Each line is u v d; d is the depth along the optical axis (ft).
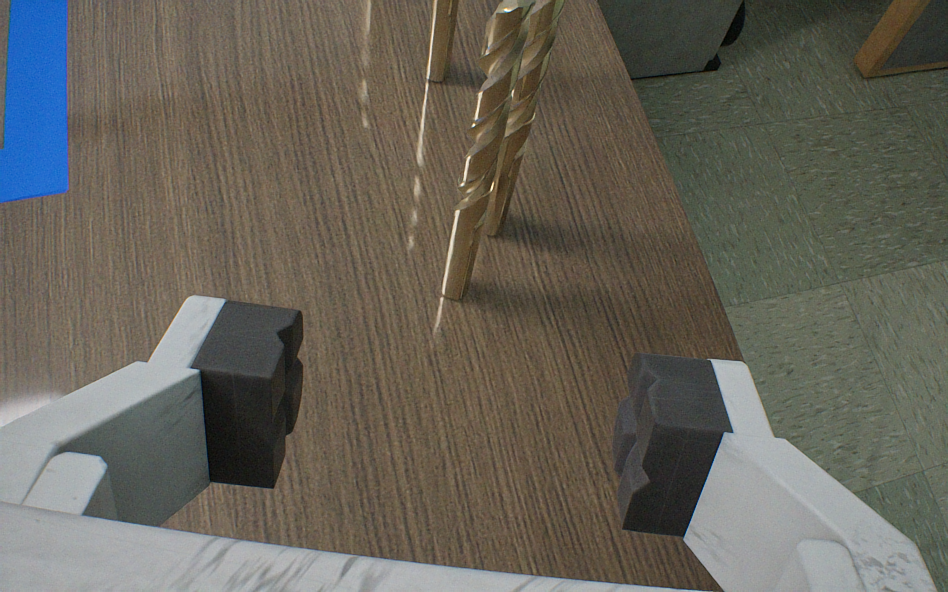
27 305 0.810
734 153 4.411
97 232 0.855
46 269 0.830
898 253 4.254
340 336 0.836
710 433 0.315
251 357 0.319
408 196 0.917
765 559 0.302
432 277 0.877
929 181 4.506
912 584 0.251
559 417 0.824
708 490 0.326
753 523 0.305
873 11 5.088
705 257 4.096
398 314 0.854
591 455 0.811
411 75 0.993
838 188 4.395
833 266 4.165
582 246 0.914
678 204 0.954
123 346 0.804
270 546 0.212
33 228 0.849
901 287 4.160
